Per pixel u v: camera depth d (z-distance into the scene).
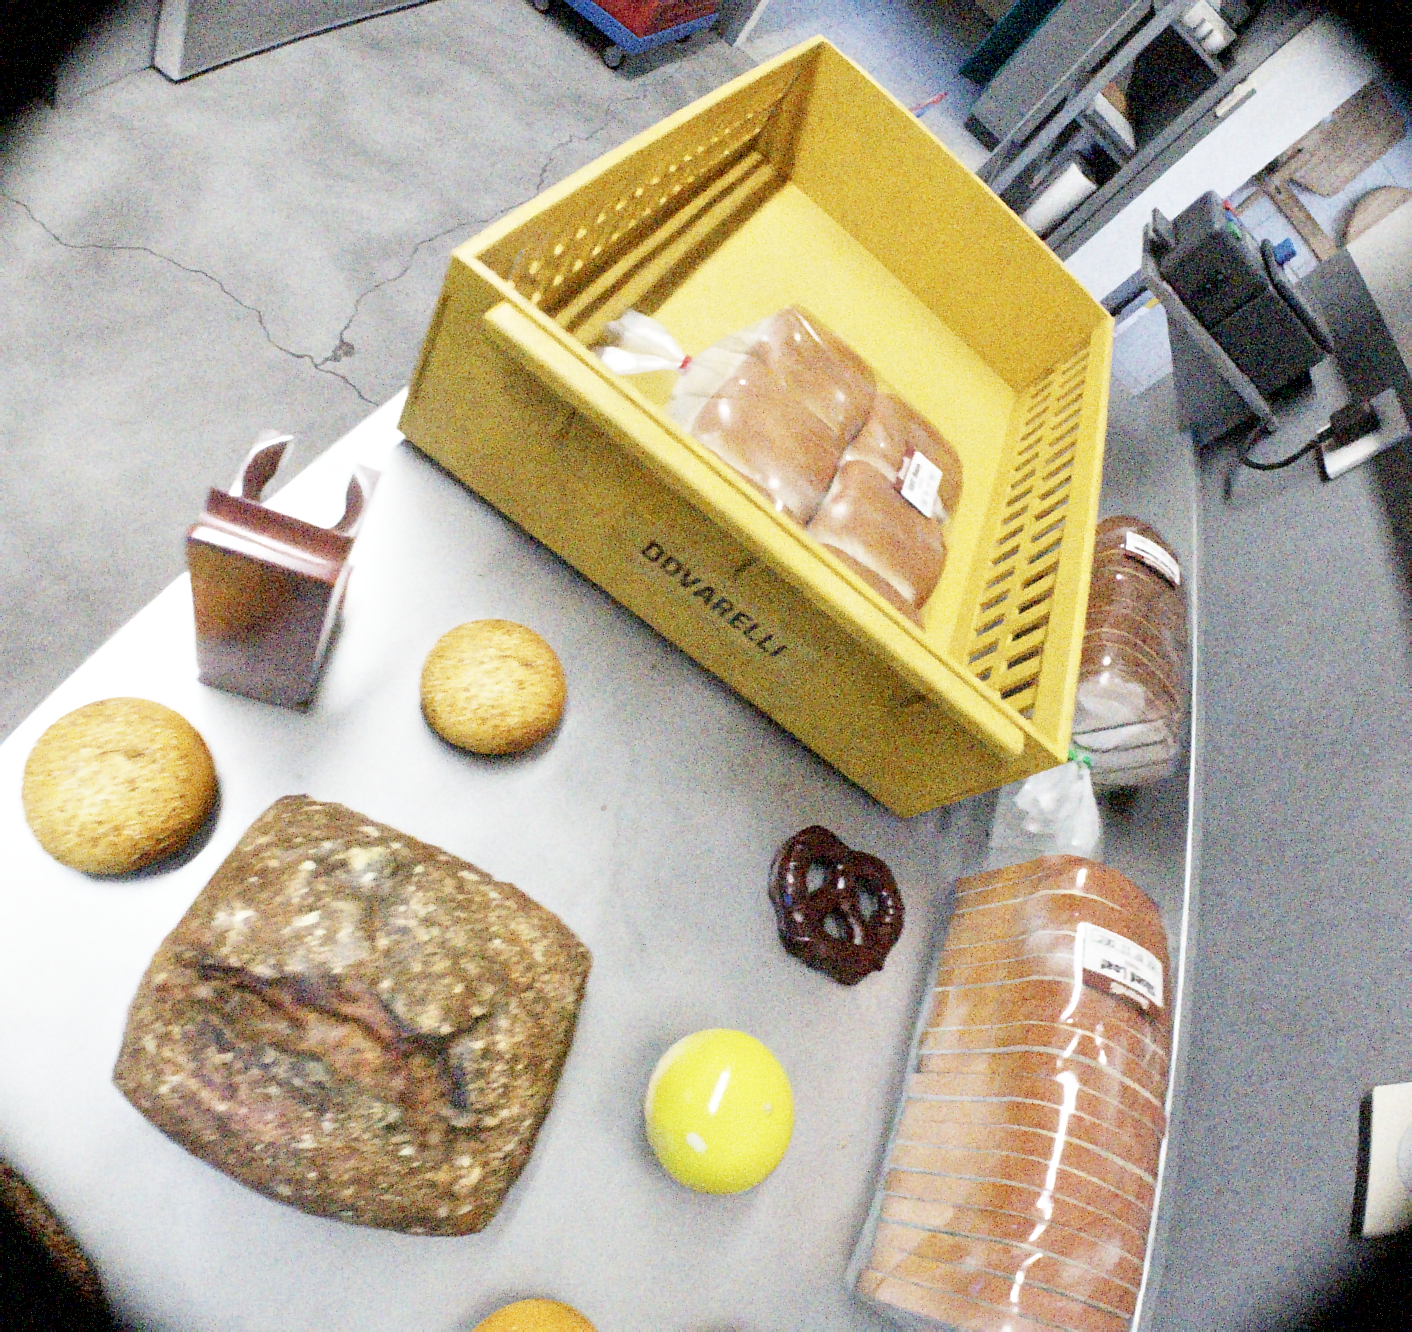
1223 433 0.900
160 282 1.306
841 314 0.719
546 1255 0.322
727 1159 0.321
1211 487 0.863
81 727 0.282
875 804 0.524
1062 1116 0.356
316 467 0.410
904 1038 0.464
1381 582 0.578
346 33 1.805
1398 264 0.786
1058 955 0.406
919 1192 0.385
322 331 1.449
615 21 2.186
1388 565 0.581
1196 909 0.539
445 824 0.375
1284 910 0.488
